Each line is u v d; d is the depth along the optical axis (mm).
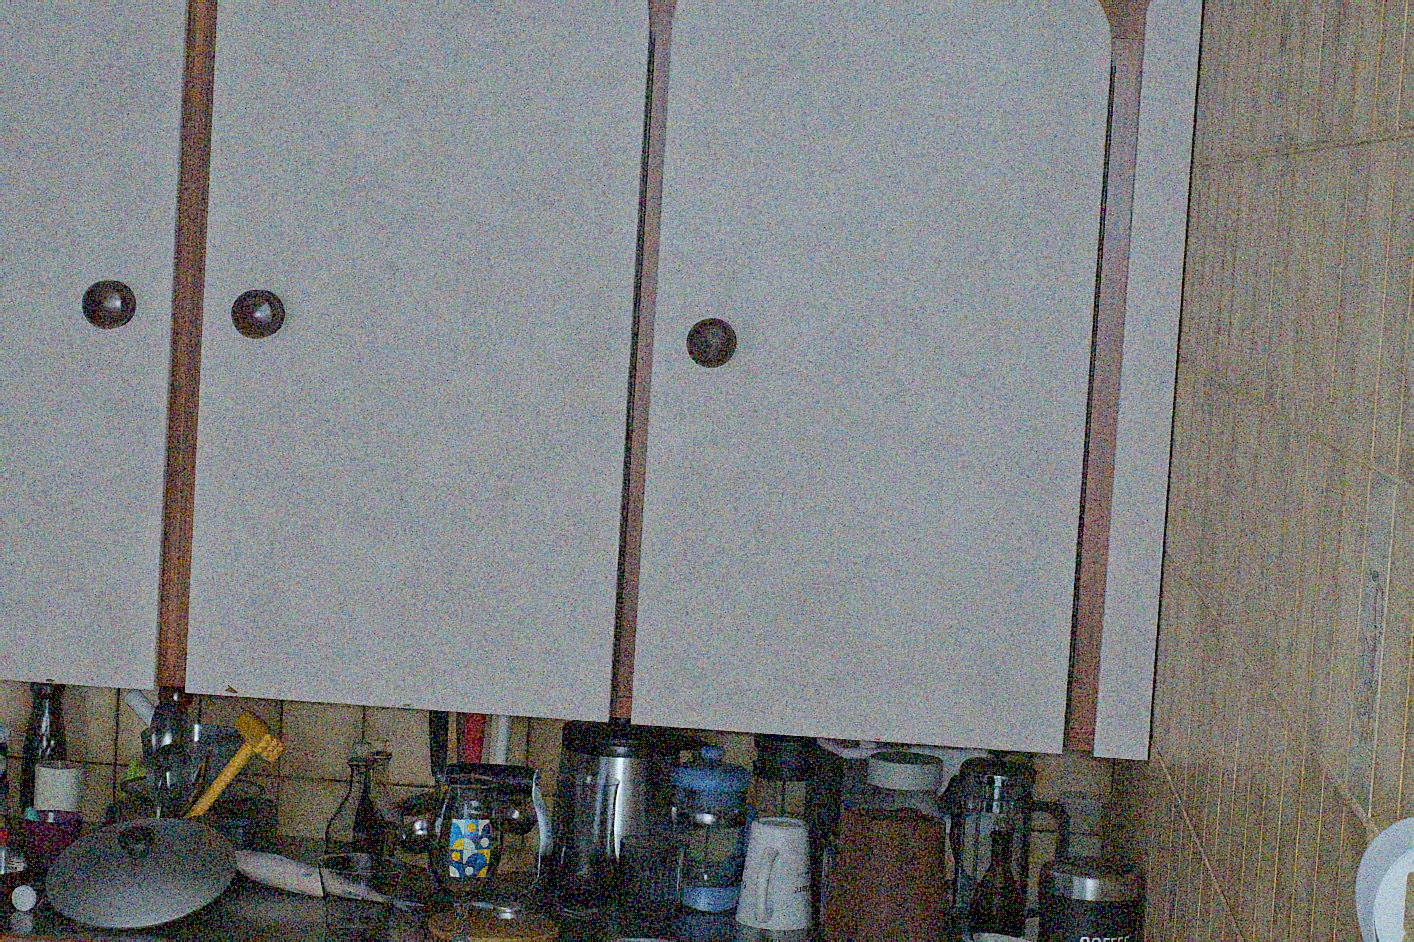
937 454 3339
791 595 3361
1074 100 3301
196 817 3574
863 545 3352
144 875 3406
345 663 3397
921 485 3343
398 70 3344
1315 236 2263
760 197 3330
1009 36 3301
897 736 3365
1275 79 2585
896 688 3361
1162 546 3332
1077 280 3316
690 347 3307
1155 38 3291
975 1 3300
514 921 3477
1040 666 3350
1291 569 2275
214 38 3374
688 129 3329
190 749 3687
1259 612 2453
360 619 3392
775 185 3328
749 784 3646
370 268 3362
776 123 3323
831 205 3326
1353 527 1982
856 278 3330
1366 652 1895
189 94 3381
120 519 3400
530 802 3883
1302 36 2418
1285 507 2334
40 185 3377
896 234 3324
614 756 3675
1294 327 2350
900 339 3332
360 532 3385
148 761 3717
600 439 3360
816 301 3335
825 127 3320
